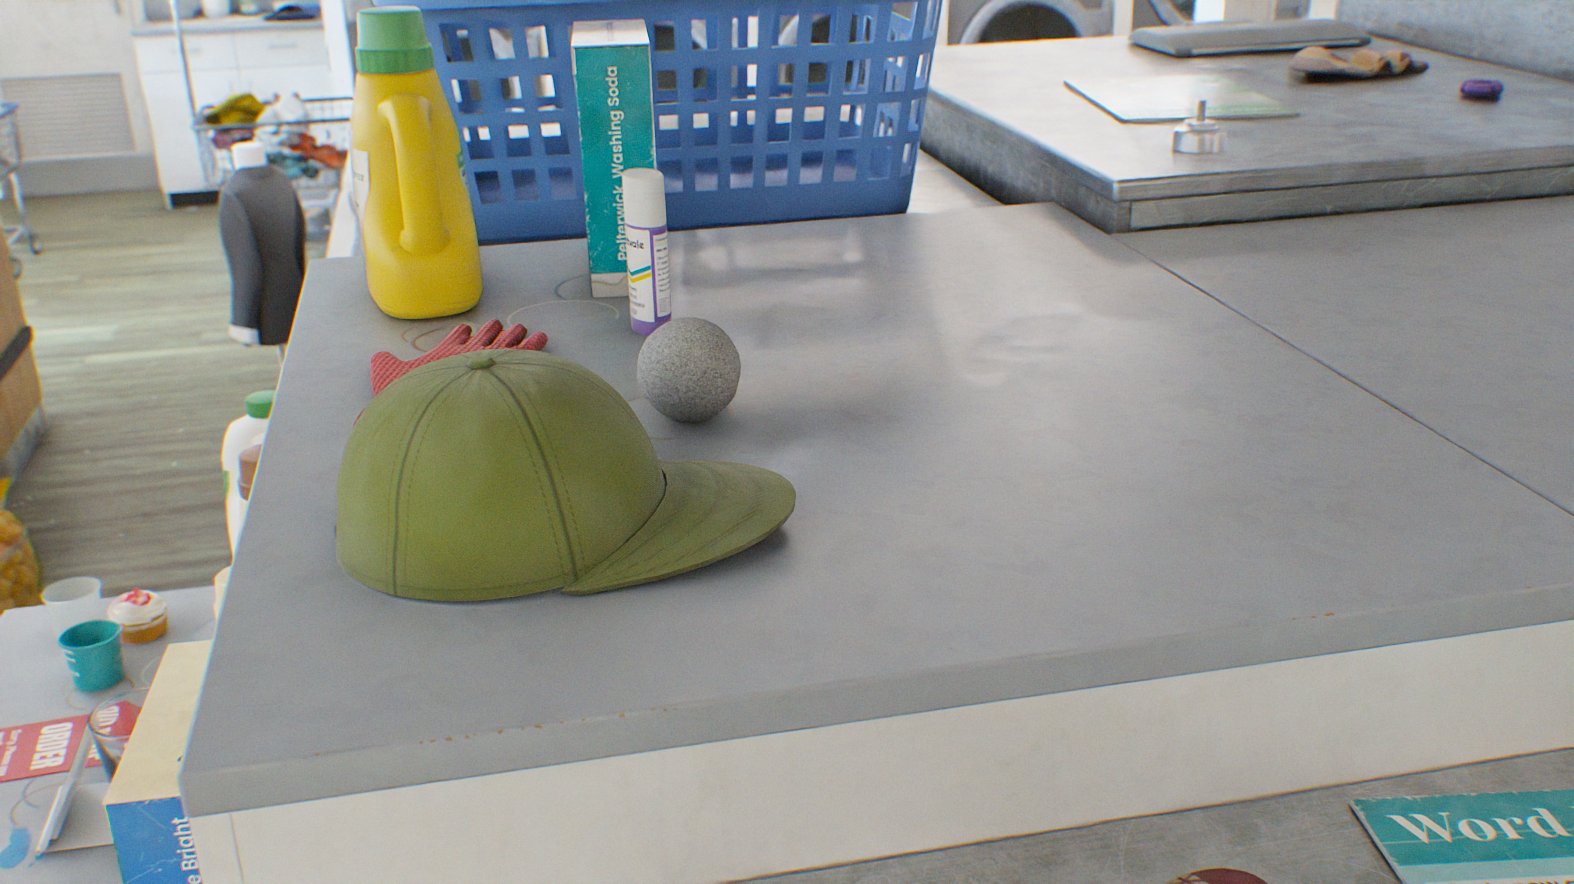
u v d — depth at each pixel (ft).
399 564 2.608
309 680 2.385
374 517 2.627
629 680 2.364
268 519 2.939
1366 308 3.999
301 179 20.899
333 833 2.274
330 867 2.296
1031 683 2.425
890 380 3.577
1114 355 3.704
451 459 2.574
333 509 2.975
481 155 6.030
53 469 15.078
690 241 4.776
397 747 2.219
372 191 4.086
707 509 2.777
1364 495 2.931
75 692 5.677
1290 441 3.184
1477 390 3.432
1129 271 4.363
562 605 2.593
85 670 5.638
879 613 2.543
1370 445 3.156
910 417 3.357
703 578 2.673
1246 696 2.559
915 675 2.371
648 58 3.995
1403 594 2.565
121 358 18.168
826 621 2.522
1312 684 2.580
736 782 2.399
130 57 25.684
